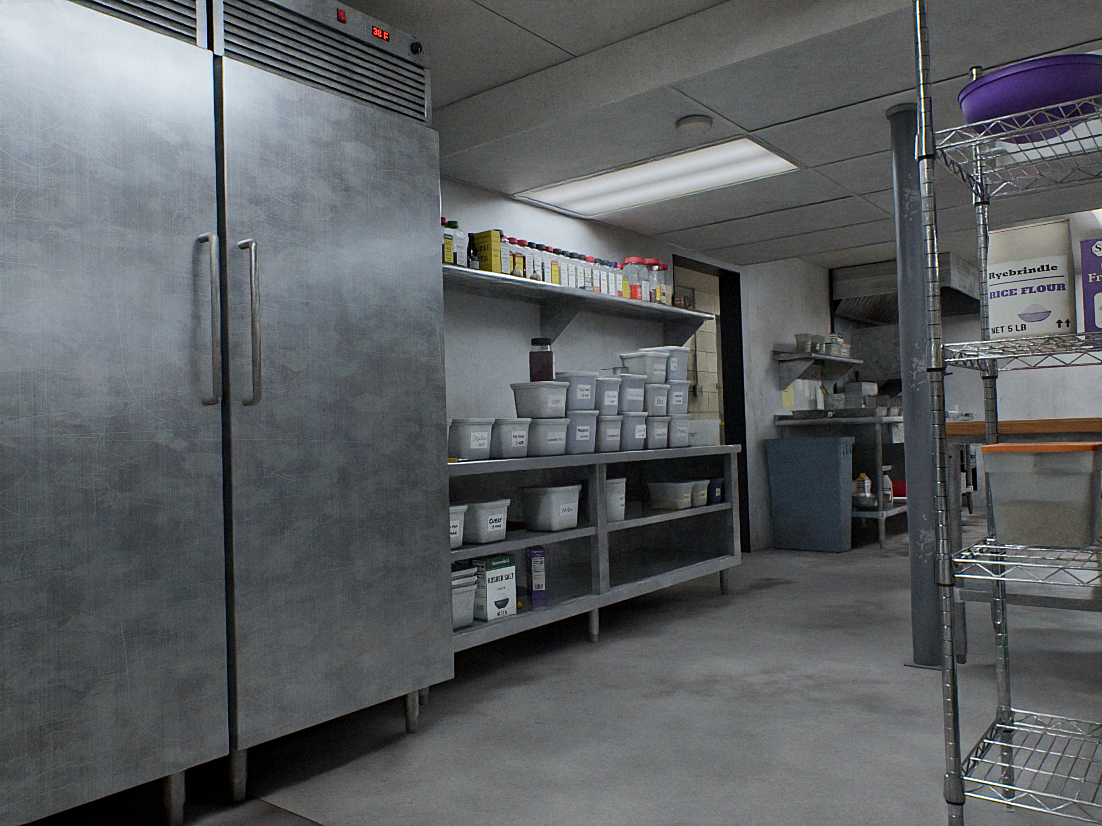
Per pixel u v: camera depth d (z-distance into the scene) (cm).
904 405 300.5
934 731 233.8
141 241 179.4
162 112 184.1
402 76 243.9
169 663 180.3
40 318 163.5
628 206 424.2
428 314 243.1
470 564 306.4
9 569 157.6
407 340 236.4
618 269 437.0
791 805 191.0
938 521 152.0
